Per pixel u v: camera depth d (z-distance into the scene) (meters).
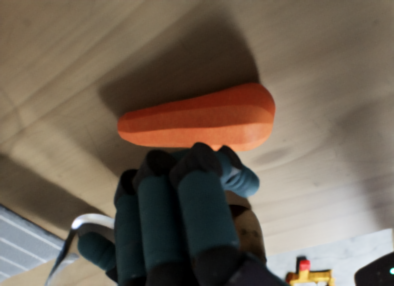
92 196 0.286
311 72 0.179
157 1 0.151
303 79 0.183
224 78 0.185
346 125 0.210
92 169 0.255
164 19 0.158
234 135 0.176
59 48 0.172
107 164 0.250
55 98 0.199
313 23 0.157
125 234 0.109
